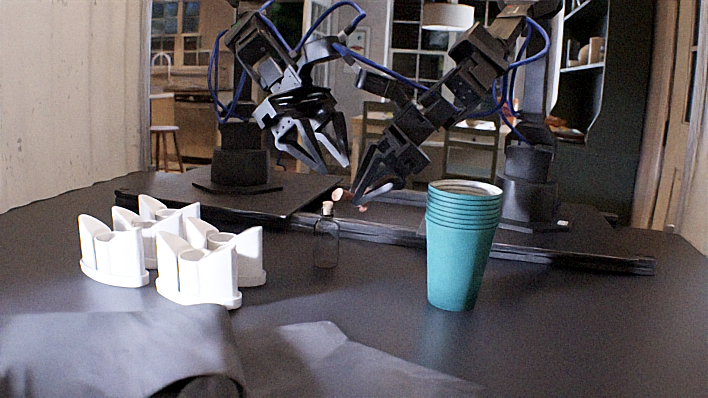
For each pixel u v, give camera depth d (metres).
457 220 0.585
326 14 0.682
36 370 0.408
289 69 0.648
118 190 1.006
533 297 0.678
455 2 5.329
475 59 0.624
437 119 0.630
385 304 0.640
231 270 0.584
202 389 0.291
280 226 0.921
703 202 0.934
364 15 0.594
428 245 0.631
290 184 1.127
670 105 1.634
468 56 0.641
